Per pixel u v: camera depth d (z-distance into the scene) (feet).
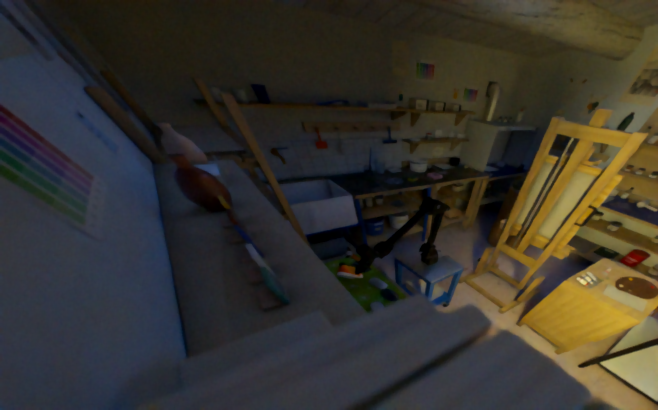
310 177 6.522
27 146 0.792
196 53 4.018
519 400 0.199
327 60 4.968
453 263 5.200
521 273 8.382
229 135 3.220
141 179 1.631
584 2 4.429
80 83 1.784
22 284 0.504
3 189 0.609
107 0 3.283
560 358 5.864
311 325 0.610
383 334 0.338
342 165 6.831
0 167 0.640
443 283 7.610
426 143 7.284
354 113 6.007
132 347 0.656
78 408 0.452
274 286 0.925
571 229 4.580
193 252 1.267
